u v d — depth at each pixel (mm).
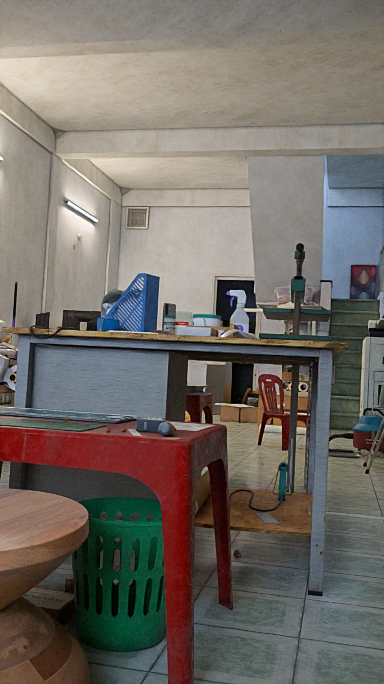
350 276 11023
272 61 6769
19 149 8261
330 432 7899
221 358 3749
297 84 7271
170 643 1325
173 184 11464
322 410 2007
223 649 1567
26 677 1127
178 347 2085
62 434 1429
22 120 8200
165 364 2133
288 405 8117
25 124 8280
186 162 10209
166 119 8494
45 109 8383
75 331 2098
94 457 1407
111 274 11606
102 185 10967
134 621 1519
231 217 11545
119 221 11897
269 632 1685
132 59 6891
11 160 8077
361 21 5386
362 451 6011
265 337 2289
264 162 8847
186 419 7667
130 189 11910
